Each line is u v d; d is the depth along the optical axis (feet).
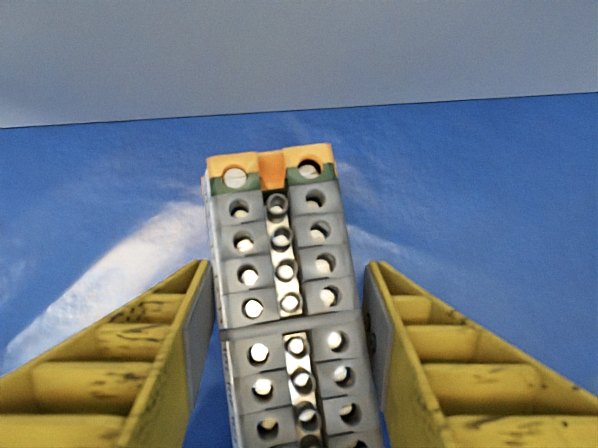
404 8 0.413
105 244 0.544
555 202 0.596
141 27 0.403
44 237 0.540
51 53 0.426
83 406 0.269
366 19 0.423
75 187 0.555
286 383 0.344
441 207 0.584
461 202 0.587
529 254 0.579
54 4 0.365
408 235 0.573
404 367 0.282
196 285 0.358
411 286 0.365
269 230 0.409
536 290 0.570
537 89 0.606
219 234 0.365
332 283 0.362
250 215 0.369
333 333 0.390
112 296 0.532
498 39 0.479
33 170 0.555
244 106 0.570
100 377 0.261
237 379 0.343
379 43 0.464
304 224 0.370
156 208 0.557
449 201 0.586
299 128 0.592
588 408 0.242
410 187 0.586
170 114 0.571
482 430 0.224
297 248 0.375
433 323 0.345
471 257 0.573
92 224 0.547
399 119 0.604
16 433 0.220
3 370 0.507
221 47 0.444
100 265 0.538
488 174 0.598
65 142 0.565
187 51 0.444
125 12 0.382
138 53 0.440
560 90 0.616
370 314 0.382
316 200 0.440
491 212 0.587
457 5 0.417
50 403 0.268
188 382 0.325
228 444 0.508
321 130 0.593
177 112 0.567
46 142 0.564
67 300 0.527
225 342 0.363
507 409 0.275
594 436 0.227
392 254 0.566
